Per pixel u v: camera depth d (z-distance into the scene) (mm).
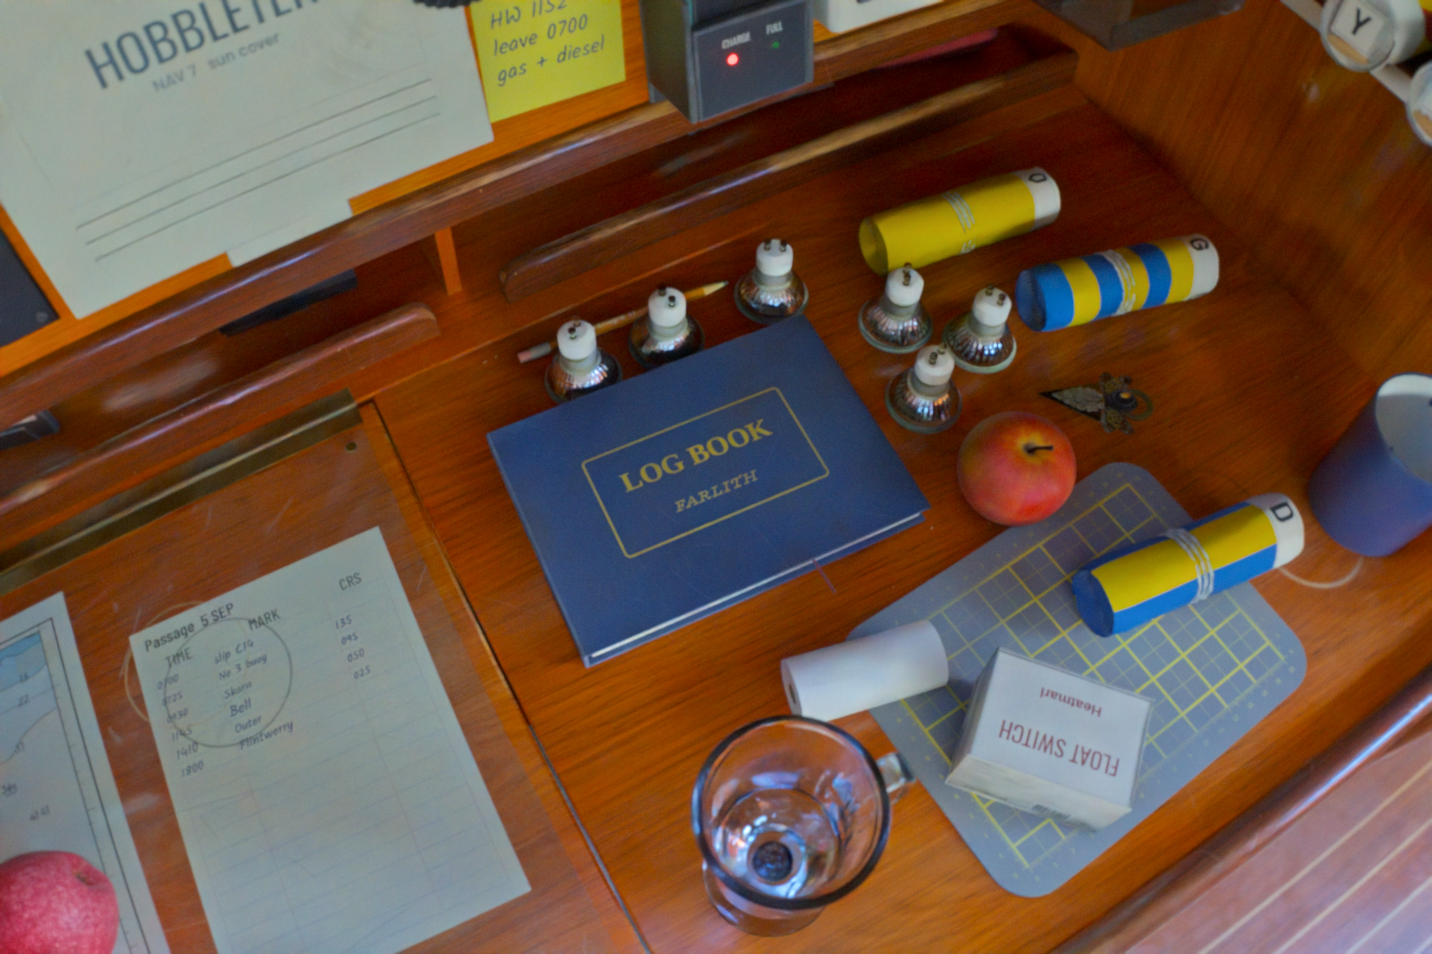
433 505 627
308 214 452
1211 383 668
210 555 611
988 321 646
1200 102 708
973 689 565
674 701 567
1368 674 567
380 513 624
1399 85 456
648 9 481
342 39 399
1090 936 481
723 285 704
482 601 596
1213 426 652
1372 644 576
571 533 598
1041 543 608
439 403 663
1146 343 684
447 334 690
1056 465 570
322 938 503
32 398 461
